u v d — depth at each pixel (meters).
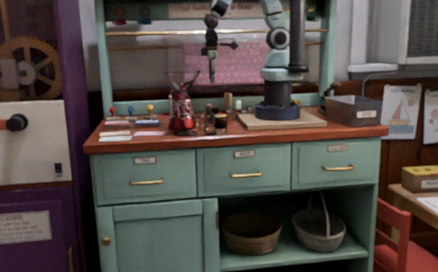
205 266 1.387
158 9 1.667
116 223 1.313
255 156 1.326
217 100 1.785
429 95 2.012
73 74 1.438
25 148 1.358
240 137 1.296
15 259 1.429
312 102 1.854
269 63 1.427
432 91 2.015
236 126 1.440
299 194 1.998
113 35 1.588
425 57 1.880
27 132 1.348
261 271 1.932
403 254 1.481
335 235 1.621
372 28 2.086
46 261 1.448
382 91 1.972
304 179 1.370
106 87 1.617
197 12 1.692
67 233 1.442
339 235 1.477
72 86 1.410
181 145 1.272
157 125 1.465
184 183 1.309
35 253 1.436
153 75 1.821
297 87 1.899
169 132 1.368
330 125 1.413
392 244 1.542
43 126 1.351
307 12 1.733
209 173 1.315
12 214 1.394
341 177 1.390
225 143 1.292
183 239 1.360
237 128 1.404
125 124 1.468
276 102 1.443
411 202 1.720
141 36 1.777
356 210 1.577
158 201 1.325
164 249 1.358
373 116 1.369
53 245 1.439
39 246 1.433
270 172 1.346
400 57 1.893
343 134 1.347
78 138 1.462
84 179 1.530
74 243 1.454
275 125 1.364
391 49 1.969
